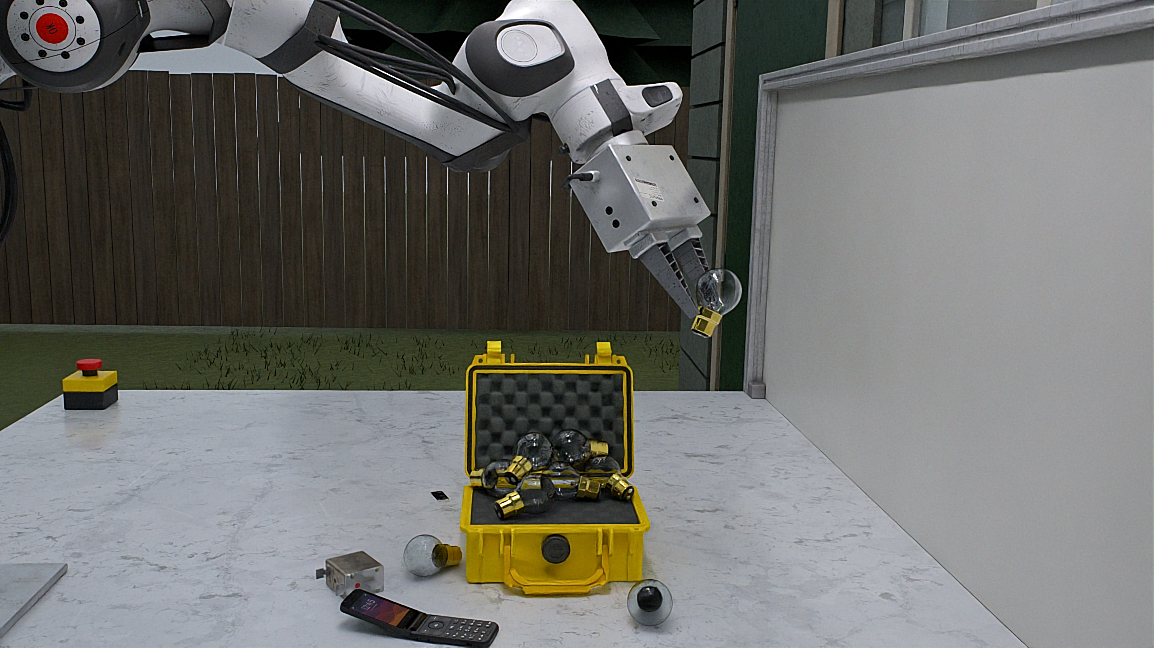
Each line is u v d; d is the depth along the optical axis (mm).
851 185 1487
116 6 835
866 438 1419
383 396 1893
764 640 992
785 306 1814
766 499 1389
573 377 1261
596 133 1028
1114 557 853
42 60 816
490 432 1242
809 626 1023
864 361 1429
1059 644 935
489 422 1246
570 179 972
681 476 1477
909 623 1035
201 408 1782
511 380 1257
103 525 1243
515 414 1249
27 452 1517
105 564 1131
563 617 1031
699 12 3387
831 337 1568
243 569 1127
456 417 1762
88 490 1363
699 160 3355
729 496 1397
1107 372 866
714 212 3105
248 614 1022
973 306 1108
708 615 1042
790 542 1240
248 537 1217
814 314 1652
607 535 1104
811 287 1668
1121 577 844
